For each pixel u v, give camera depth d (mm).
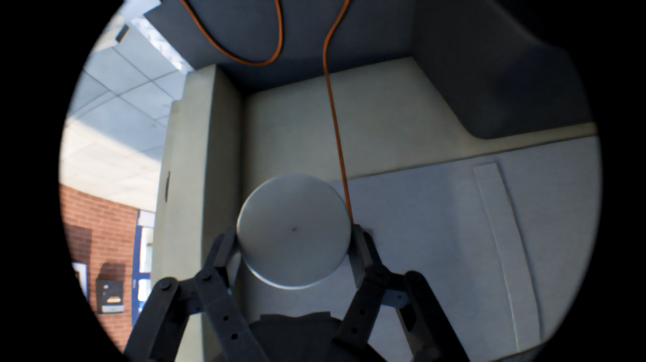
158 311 91
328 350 79
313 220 148
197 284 106
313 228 147
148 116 1481
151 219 3479
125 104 1330
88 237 2415
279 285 137
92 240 2464
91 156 1788
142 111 1422
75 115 1281
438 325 97
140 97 1305
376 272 121
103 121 1423
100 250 2548
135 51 1011
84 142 1582
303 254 143
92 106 1265
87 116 1332
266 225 144
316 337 91
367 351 87
